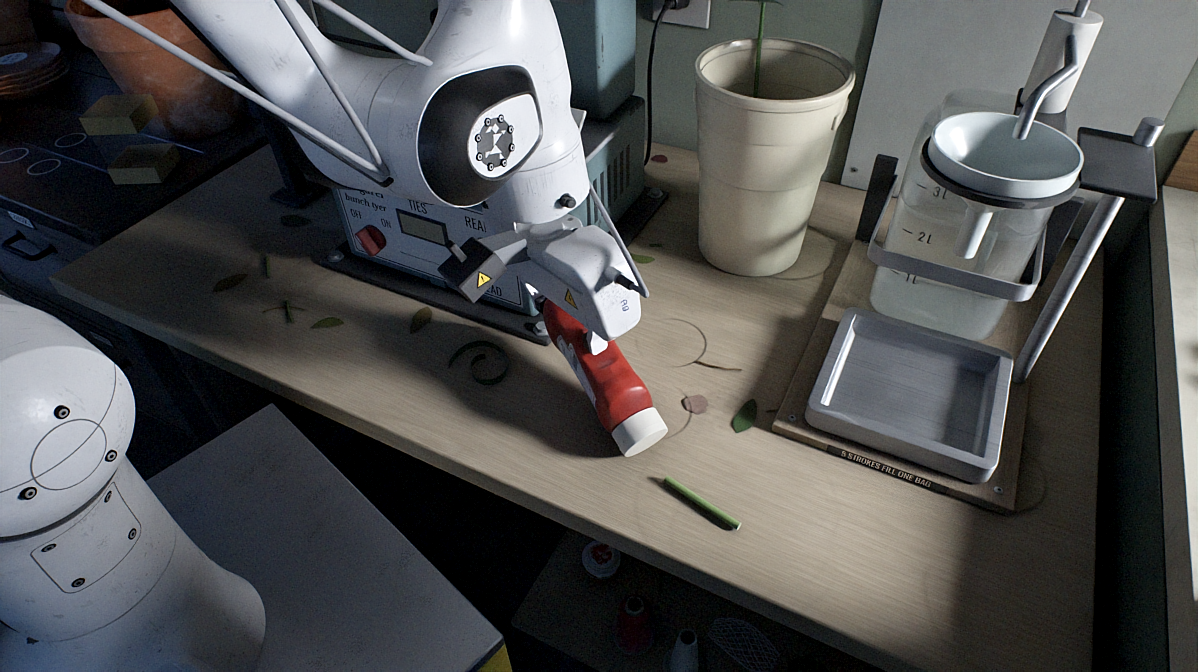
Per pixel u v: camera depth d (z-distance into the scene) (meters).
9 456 0.310
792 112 0.725
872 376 0.750
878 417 0.710
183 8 0.413
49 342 0.333
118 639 0.483
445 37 0.477
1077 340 0.803
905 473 0.669
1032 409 0.733
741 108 0.736
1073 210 0.781
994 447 0.651
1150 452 0.630
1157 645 0.507
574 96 0.868
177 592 0.513
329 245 0.967
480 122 0.463
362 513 0.692
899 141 0.963
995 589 0.595
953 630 0.571
